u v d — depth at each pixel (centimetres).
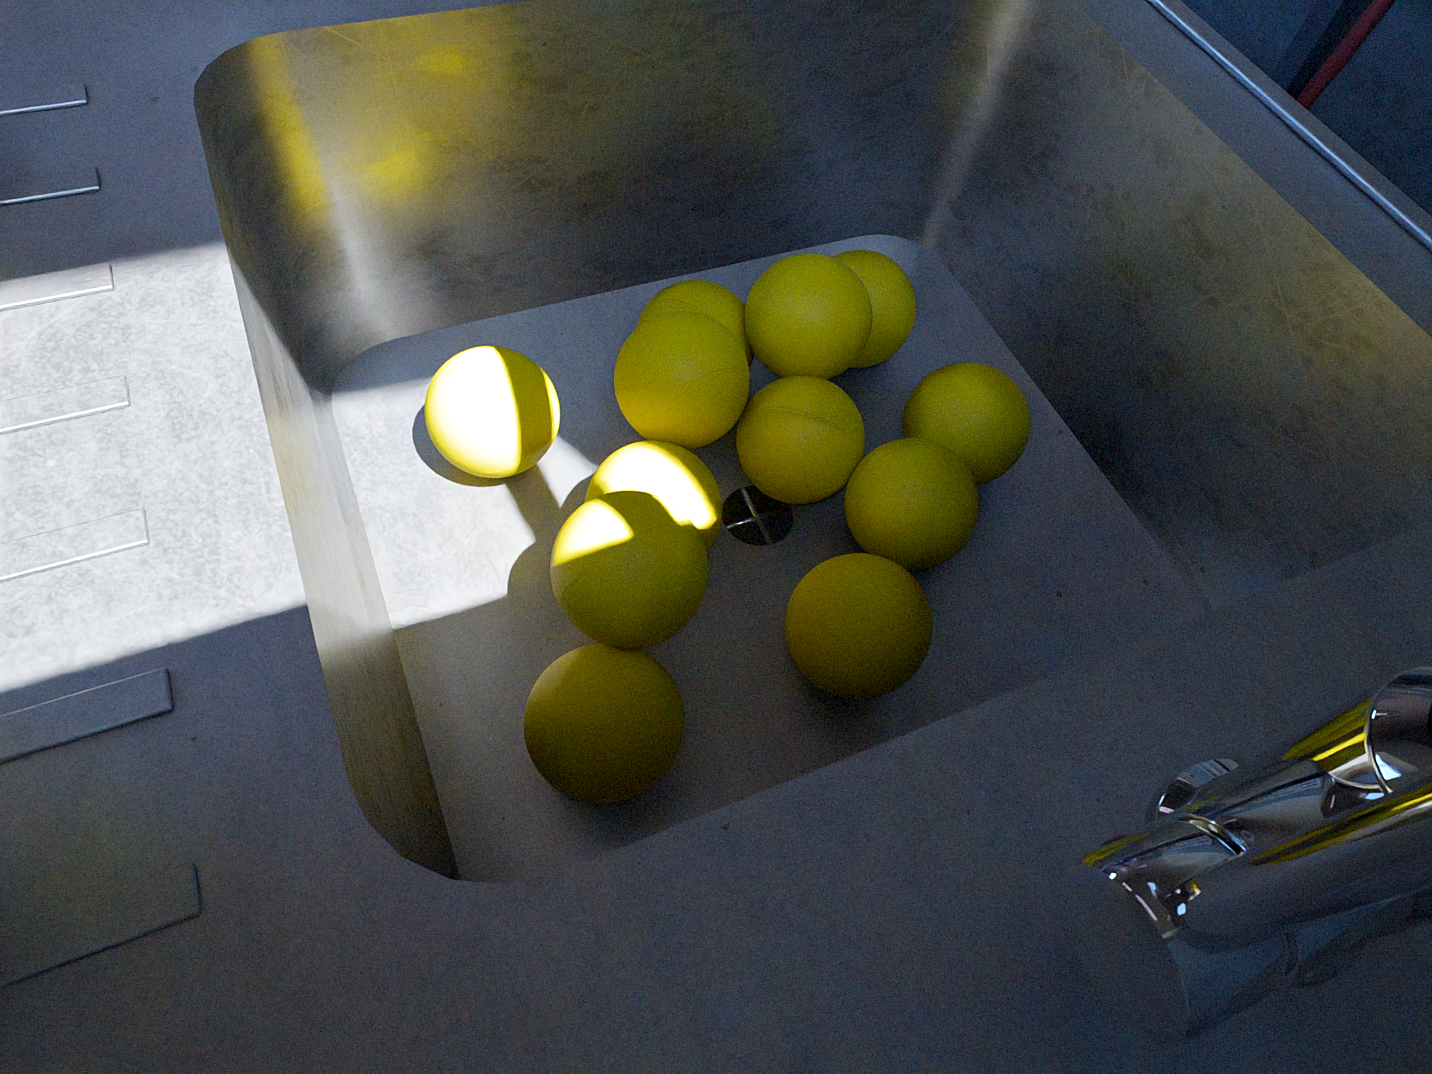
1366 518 39.0
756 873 22.2
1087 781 24.2
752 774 41.9
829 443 45.5
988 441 47.0
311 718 23.2
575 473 49.9
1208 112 41.7
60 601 24.3
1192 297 44.2
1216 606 47.4
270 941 20.5
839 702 44.2
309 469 36.0
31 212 31.6
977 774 24.0
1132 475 50.7
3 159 32.9
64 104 34.5
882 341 51.9
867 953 21.5
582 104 46.4
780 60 48.9
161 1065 19.1
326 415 48.3
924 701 44.6
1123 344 49.1
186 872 20.9
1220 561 47.1
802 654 41.2
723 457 51.3
